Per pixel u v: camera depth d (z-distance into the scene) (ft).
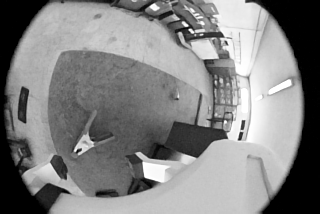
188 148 0.522
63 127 0.258
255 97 5.317
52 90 0.172
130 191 0.550
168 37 4.934
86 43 1.755
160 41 4.437
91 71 0.381
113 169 0.496
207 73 11.765
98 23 1.595
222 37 2.663
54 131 0.185
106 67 0.445
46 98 0.793
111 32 2.376
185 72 6.442
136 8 2.202
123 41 2.945
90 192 0.241
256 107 4.957
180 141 0.588
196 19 3.392
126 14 2.353
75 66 0.288
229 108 12.870
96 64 0.394
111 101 0.498
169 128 0.889
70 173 0.185
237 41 2.681
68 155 0.244
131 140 0.608
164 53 4.732
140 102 0.640
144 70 0.637
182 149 0.546
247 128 8.479
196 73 8.107
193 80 7.517
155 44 4.199
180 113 1.004
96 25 1.593
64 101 0.269
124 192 0.529
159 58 4.489
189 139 0.552
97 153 0.426
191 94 1.178
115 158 0.517
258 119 3.807
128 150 0.592
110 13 1.630
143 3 1.682
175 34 5.261
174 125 0.687
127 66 0.542
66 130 0.276
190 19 3.740
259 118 3.483
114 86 0.501
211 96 13.628
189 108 1.157
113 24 2.223
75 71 0.298
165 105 0.819
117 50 2.882
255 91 5.061
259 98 3.511
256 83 4.093
